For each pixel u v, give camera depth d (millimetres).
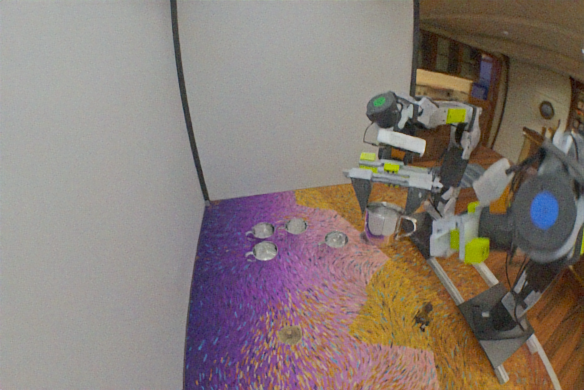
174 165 654
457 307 528
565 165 106
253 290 639
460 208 2233
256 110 840
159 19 468
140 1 334
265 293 631
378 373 421
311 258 735
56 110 174
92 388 150
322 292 627
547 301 1061
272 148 941
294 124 899
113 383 195
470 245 197
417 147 374
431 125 436
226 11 603
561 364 561
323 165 1028
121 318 278
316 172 1042
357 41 737
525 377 276
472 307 491
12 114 98
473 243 200
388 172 419
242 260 735
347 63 785
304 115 884
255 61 732
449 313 518
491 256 1619
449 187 624
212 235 836
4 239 93
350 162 1043
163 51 538
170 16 548
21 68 91
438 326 494
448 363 402
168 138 613
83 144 242
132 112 394
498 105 3424
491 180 175
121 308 287
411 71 826
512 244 169
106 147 305
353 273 676
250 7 611
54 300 151
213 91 765
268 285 654
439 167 3051
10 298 85
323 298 611
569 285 1049
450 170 610
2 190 95
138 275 368
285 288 644
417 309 549
